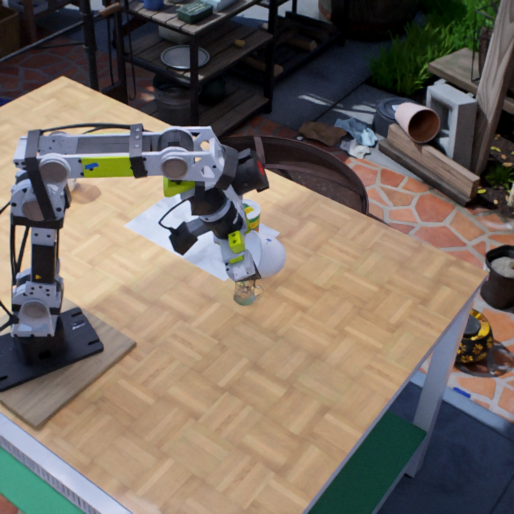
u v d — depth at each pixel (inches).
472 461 89.96
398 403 95.85
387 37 170.14
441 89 129.59
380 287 66.88
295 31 156.44
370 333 62.79
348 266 68.74
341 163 116.72
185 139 47.97
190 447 54.03
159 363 59.59
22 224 49.87
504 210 126.39
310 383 58.69
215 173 47.77
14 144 80.98
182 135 48.11
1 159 78.89
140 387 57.79
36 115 85.34
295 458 53.69
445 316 64.56
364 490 76.31
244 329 62.59
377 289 66.68
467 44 164.58
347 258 69.54
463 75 141.35
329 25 162.56
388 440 80.82
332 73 158.70
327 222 73.27
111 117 85.63
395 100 143.95
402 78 155.12
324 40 160.99
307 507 51.22
